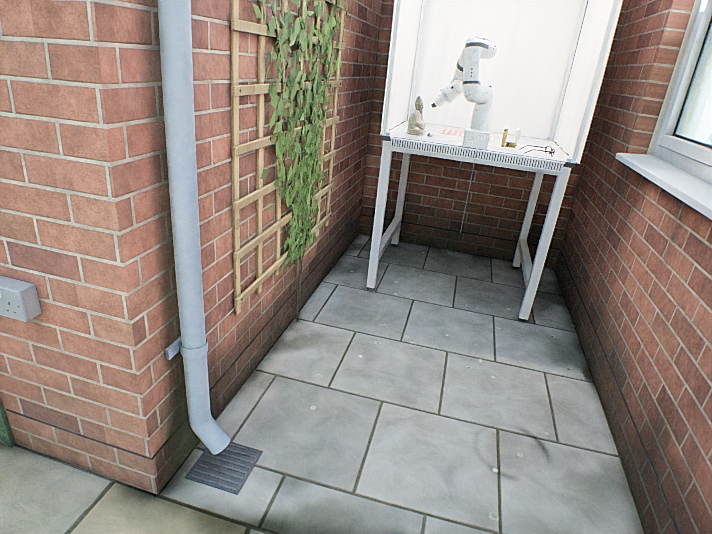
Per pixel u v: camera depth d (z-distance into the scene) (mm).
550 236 2246
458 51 2752
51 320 1129
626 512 1394
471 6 2641
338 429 1622
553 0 2527
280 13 1440
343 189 2774
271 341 2029
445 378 1950
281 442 1541
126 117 916
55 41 826
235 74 1276
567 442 1660
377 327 2276
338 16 2070
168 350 1214
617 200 2170
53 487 1286
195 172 1057
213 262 1388
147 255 1070
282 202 1847
